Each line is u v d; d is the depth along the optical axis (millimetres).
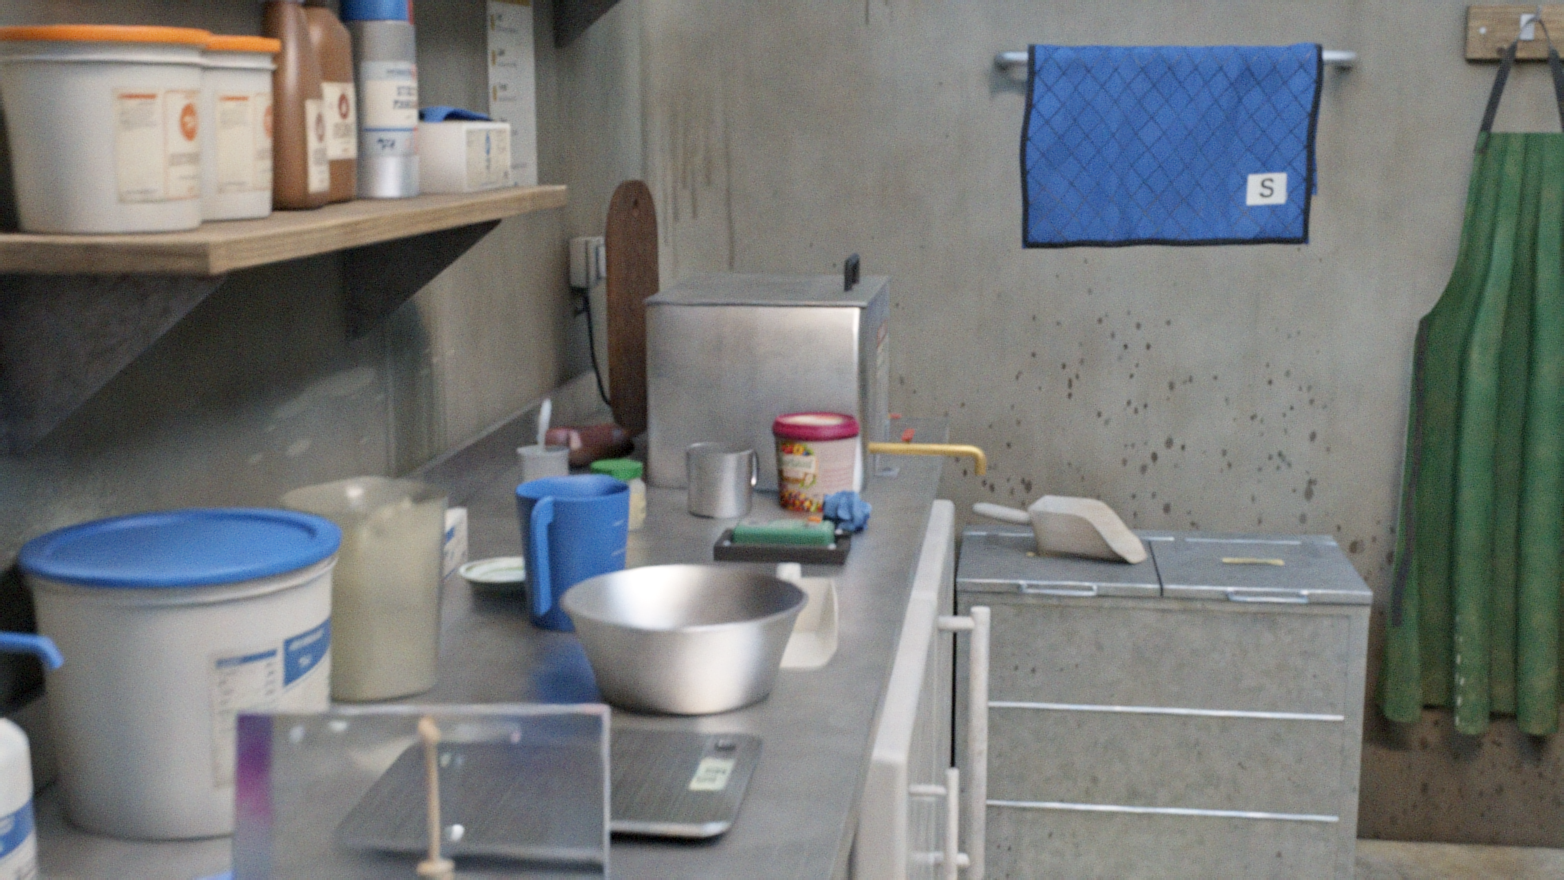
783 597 1677
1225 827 3207
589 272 3039
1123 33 3452
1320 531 3564
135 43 1215
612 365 2824
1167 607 3148
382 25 1740
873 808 1650
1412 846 3624
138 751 1282
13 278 1342
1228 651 3153
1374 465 3529
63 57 1203
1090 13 3453
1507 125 3392
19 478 1386
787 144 3568
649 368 2505
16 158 1243
